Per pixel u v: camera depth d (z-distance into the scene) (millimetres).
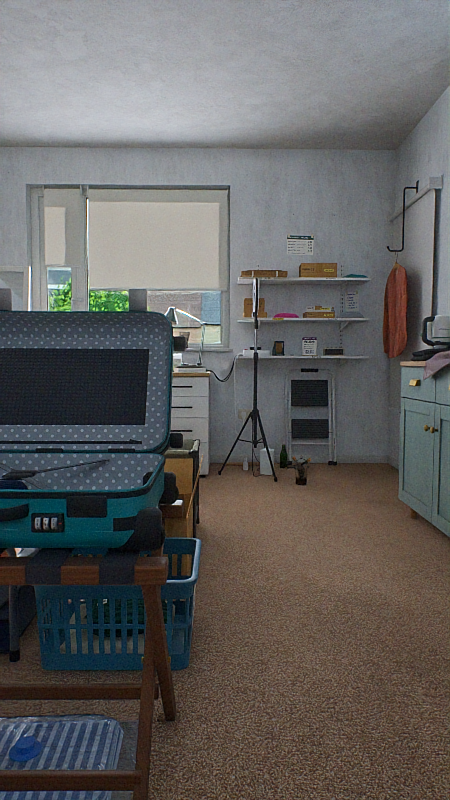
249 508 3101
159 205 4399
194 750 1164
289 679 1427
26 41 2906
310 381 4438
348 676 1442
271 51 2990
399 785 1070
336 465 4415
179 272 4431
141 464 1232
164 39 2883
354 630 1690
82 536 882
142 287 4436
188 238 4416
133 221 4404
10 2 2591
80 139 4182
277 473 4086
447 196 3371
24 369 1414
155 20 2723
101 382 1403
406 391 2840
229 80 3299
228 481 3803
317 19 2710
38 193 4453
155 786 1065
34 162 4339
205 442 3883
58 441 1343
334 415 4410
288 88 3392
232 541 2527
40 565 851
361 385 4483
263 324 4442
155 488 1026
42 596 1433
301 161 4358
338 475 4022
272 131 4023
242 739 1199
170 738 1201
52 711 1292
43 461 1229
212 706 1313
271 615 1788
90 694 1211
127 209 4398
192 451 2424
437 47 2946
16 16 2696
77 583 855
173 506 1224
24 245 4382
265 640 1627
